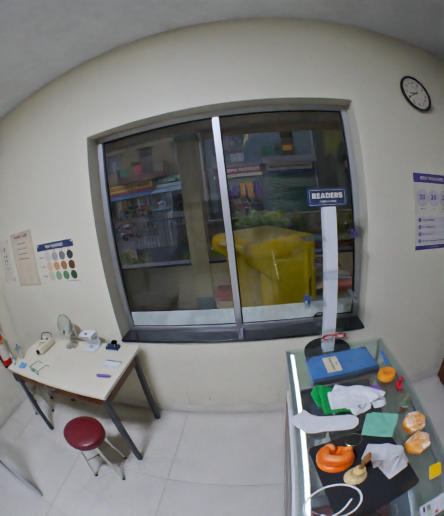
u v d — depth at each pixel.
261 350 1.853
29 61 0.927
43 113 1.539
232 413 2.038
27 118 1.555
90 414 1.979
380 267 1.610
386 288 1.641
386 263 1.597
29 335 2.148
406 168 1.412
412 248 1.546
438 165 1.355
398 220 1.513
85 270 1.842
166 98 1.469
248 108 1.579
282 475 1.309
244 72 1.378
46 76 1.319
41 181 1.697
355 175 1.617
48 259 1.863
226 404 2.031
